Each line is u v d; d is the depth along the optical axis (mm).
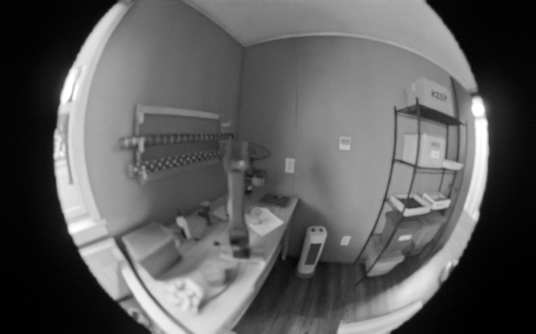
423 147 418
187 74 592
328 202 953
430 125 531
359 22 508
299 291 680
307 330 256
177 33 414
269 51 967
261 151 1107
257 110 1076
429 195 490
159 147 513
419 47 348
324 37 779
